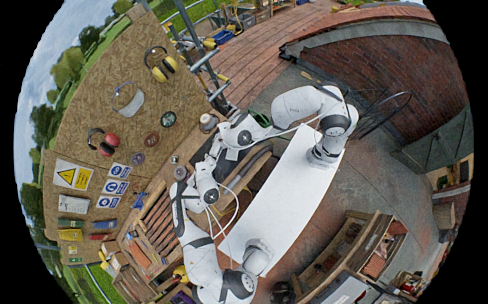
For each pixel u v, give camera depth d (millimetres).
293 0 3005
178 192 497
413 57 475
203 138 1081
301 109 423
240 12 6377
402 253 830
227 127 666
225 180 961
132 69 459
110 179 659
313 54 1705
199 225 890
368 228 803
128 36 334
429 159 752
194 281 264
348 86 1672
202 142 1072
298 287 941
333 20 1260
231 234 931
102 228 676
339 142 567
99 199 616
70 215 368
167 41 502
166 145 981
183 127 1020
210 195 530
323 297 602
